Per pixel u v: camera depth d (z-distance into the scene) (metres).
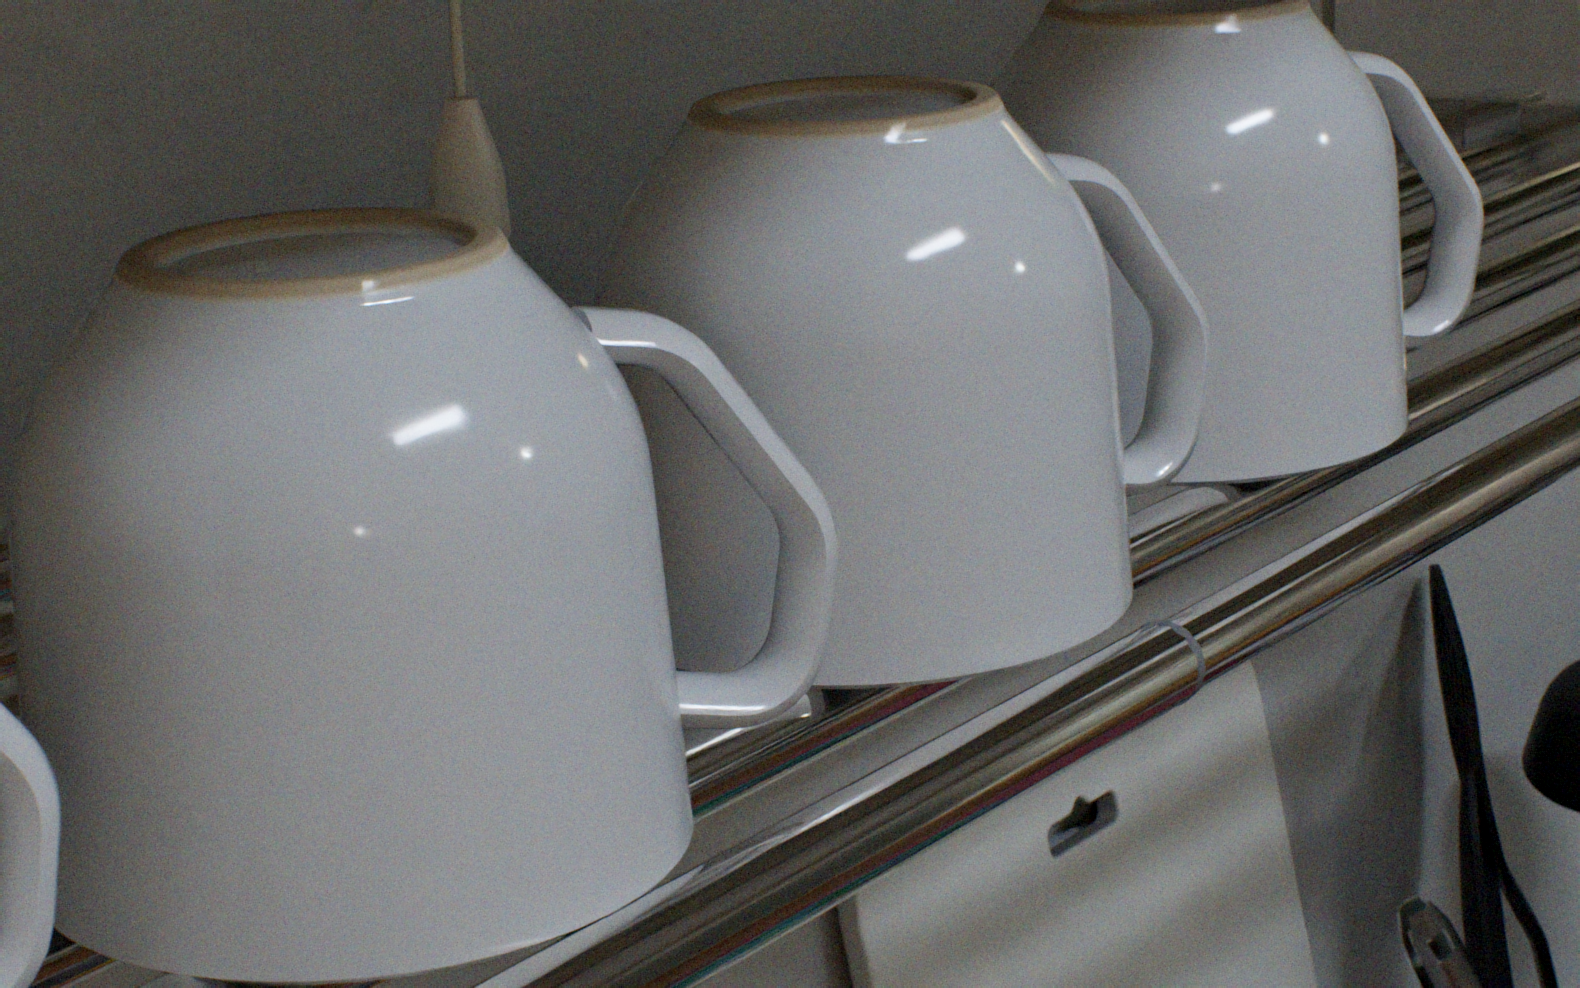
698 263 0.426
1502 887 0.990
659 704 0.366
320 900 0.342
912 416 0.421
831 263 0.419
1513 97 0.823
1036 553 0.433
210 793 0.341
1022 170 0.435
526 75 0.643
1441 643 1.004
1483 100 0.825
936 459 0.423
